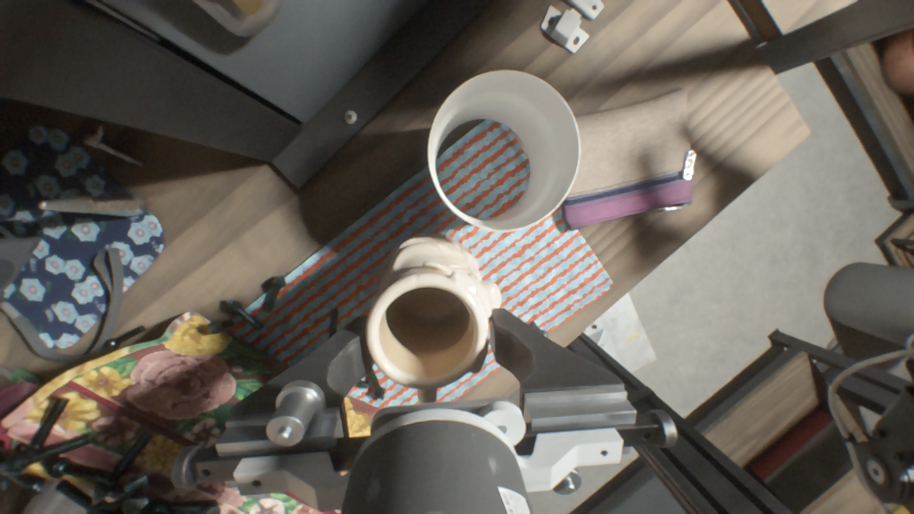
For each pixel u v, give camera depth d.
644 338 0.819
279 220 0.305
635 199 0.311
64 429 0.188
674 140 0.307
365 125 0.293
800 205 1.287
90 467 0.182
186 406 0.235
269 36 0.175
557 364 0.154
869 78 1.101
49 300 0.302
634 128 0.302
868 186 1.292
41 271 0.297
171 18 0.130
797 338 1.287
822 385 1.256
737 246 1.298
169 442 0.213
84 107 0.131
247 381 0.276
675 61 0.304
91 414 0.202
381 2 0.225
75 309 0.304
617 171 0.306
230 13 0.137
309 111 0.269
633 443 0.131
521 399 0.140
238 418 0.127
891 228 1.312
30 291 0.299
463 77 0.295
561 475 0.119
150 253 0.301
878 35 0.263
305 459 0.118
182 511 0.192
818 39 0.301
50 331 0.306
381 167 0.303
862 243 1.331
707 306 1.333
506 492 0.087
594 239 0.328
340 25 0.212
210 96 0.177
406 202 0.305
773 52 0.340
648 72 0.305
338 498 0.110
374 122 0.296
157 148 0.289
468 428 0.102
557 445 0.121
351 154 0.300
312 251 0.312
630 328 0.812
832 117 1.237
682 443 0.395
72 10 0.102
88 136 0.277
